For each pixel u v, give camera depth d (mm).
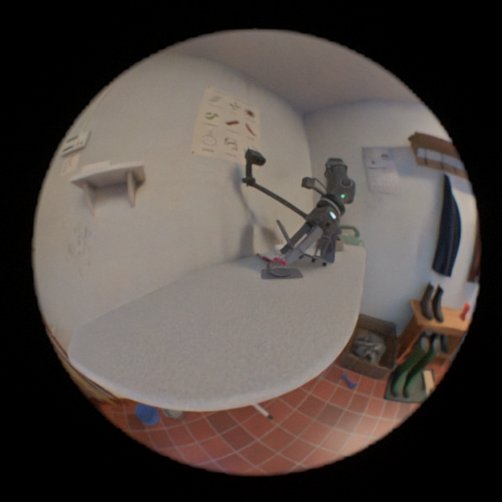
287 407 336
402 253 569
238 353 99
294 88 453
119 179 195
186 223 443
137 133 182
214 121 378
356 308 144
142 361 59
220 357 92
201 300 190
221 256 578
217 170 478
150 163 280
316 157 976
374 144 492
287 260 248
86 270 159
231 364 85
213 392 54
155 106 158
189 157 378
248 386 63
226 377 71
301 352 95
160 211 362
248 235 667
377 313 757
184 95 208
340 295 185
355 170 741
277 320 148
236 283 255
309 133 914
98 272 203
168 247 408
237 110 424
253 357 95
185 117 284
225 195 534
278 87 470
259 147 596
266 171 672
